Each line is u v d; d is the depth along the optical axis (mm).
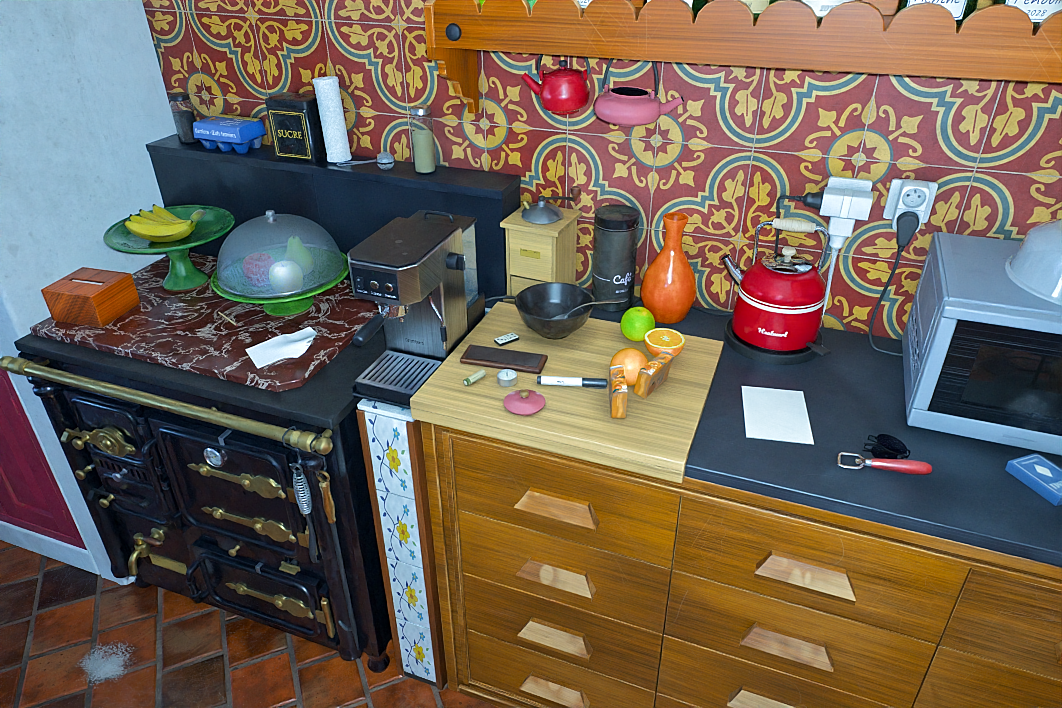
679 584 1445
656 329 1540
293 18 1773
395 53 1719
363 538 1697
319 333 1724
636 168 1644
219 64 1912
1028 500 1195
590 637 1624
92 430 1812
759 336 1528
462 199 1717
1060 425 1240
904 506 1185
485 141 1747
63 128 1773
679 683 1590
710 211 1630
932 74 1190
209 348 1673
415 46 1693
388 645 2031
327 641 1902
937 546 1178
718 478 1263
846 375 1500
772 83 1460
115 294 1778
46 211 1771
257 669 1975
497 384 1450
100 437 1782
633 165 1643
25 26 1652
